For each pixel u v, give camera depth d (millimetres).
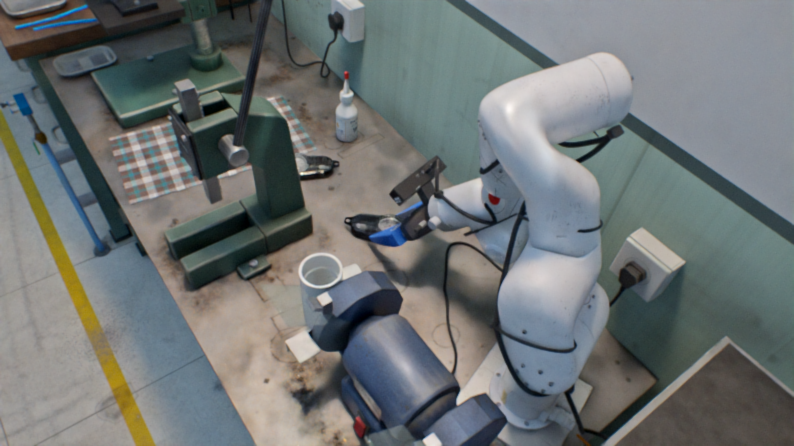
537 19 923
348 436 935
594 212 641
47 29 1538
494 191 834
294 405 962
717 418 787
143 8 1262
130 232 2167
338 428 942
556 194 612
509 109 605
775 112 685
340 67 1554
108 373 1810
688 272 891
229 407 1768
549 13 898
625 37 807
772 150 707
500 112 607
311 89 1532
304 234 1193
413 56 1251
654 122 827
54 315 1930
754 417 792
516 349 705
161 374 1822
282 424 940
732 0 671
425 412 787
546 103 609
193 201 1243
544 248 674
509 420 950
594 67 619
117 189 1249
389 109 1434
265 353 1020
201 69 1481
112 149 1326
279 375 995
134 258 2105
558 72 623
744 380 829
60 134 2505
